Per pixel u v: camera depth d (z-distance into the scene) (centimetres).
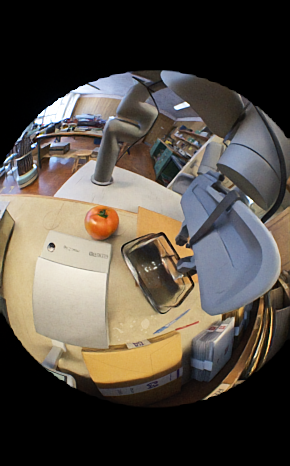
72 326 7.9
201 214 10.8
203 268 8.1
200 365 10.5
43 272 8.9
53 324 5.9
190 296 26.7
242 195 41.1
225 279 5.5
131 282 20.6
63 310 8.4
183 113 187.8
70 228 18.0
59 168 100.5
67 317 8.2
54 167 94.2
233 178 7.3
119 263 21.2
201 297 6.9
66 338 5.9
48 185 81.6
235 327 20.8
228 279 5.3
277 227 54.6
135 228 27.6
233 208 5.4
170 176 233.6
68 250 13.9
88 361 5.3
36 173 59.1
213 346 12.1
